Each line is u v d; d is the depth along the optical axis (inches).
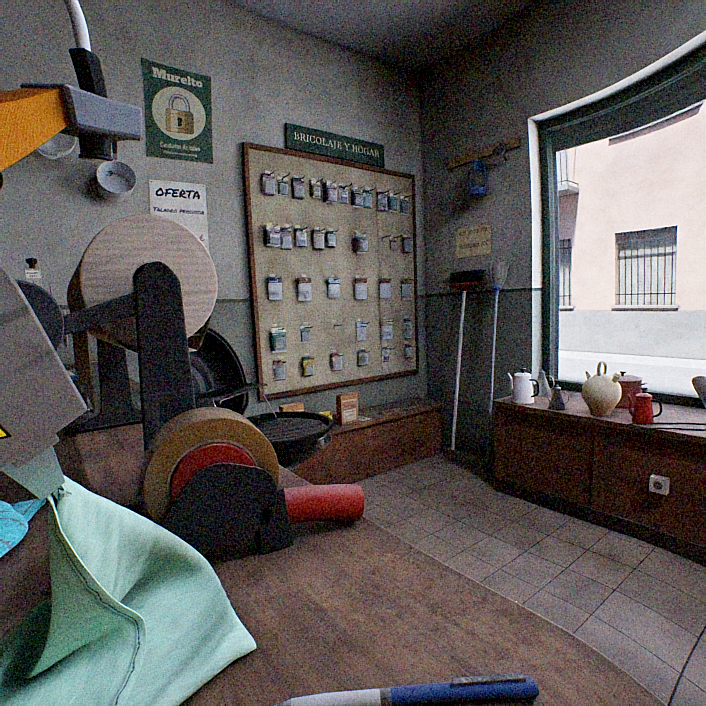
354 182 113.42
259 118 97.62
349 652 10.14
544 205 104.83
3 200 70.93
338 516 16.03
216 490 13.77
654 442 71.93
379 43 108.57
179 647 10.13
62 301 76.94
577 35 89.40
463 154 117.02
